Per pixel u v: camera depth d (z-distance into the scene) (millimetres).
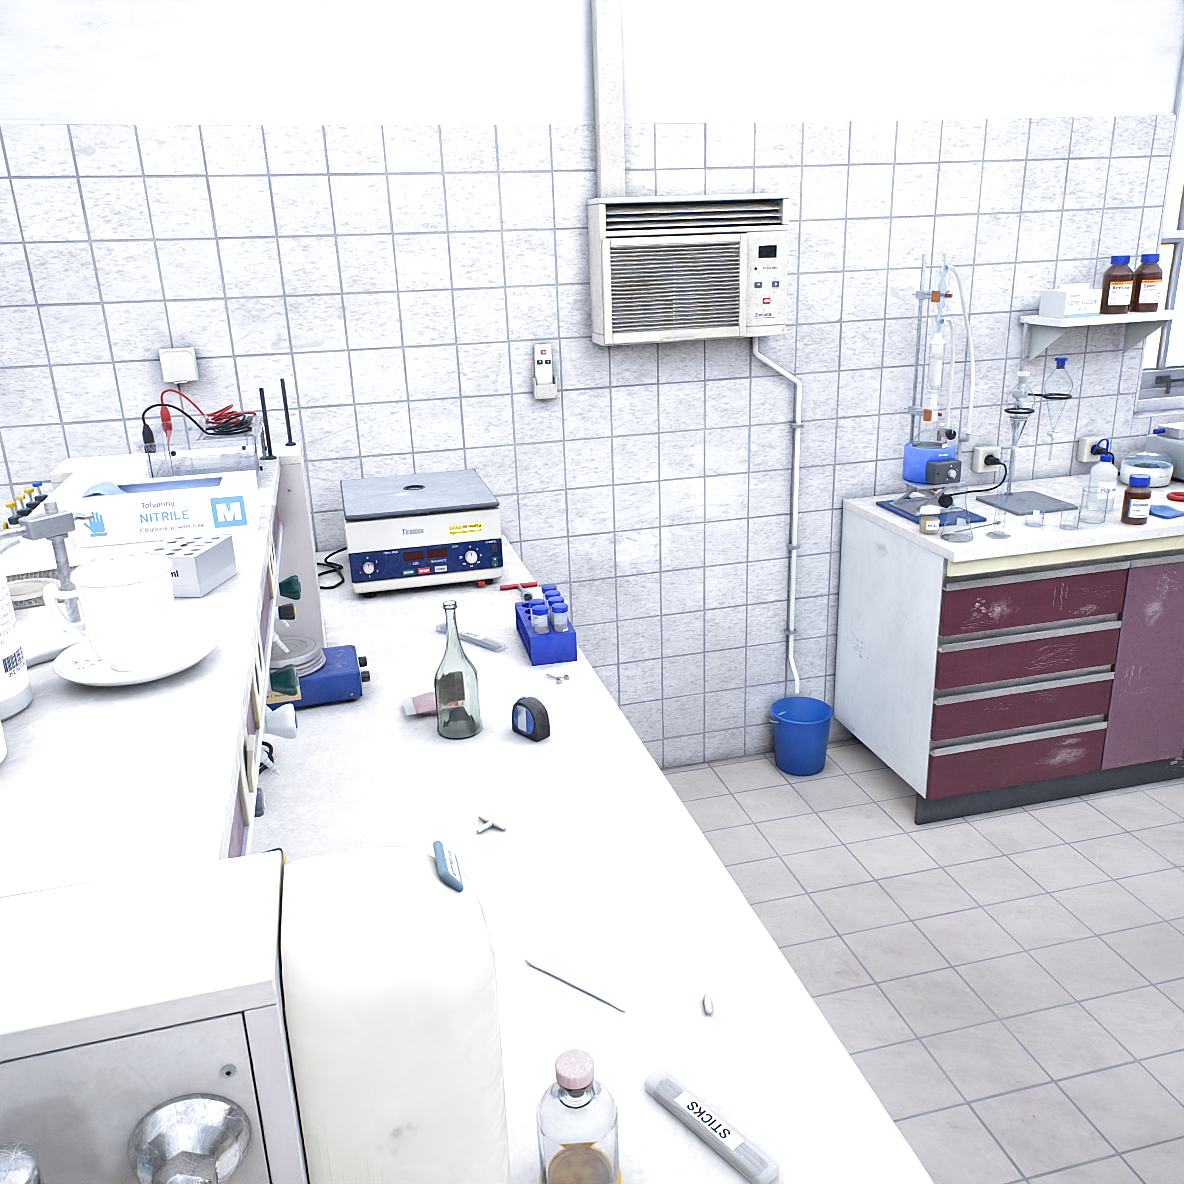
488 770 1736
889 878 2918
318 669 2003
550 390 3007
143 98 2568
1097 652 3080
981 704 3028
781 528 3379
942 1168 2028
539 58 2770
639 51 2830
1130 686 3153
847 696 3523
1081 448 3562
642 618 3350
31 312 2639
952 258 3245
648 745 3500
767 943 1295
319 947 625
